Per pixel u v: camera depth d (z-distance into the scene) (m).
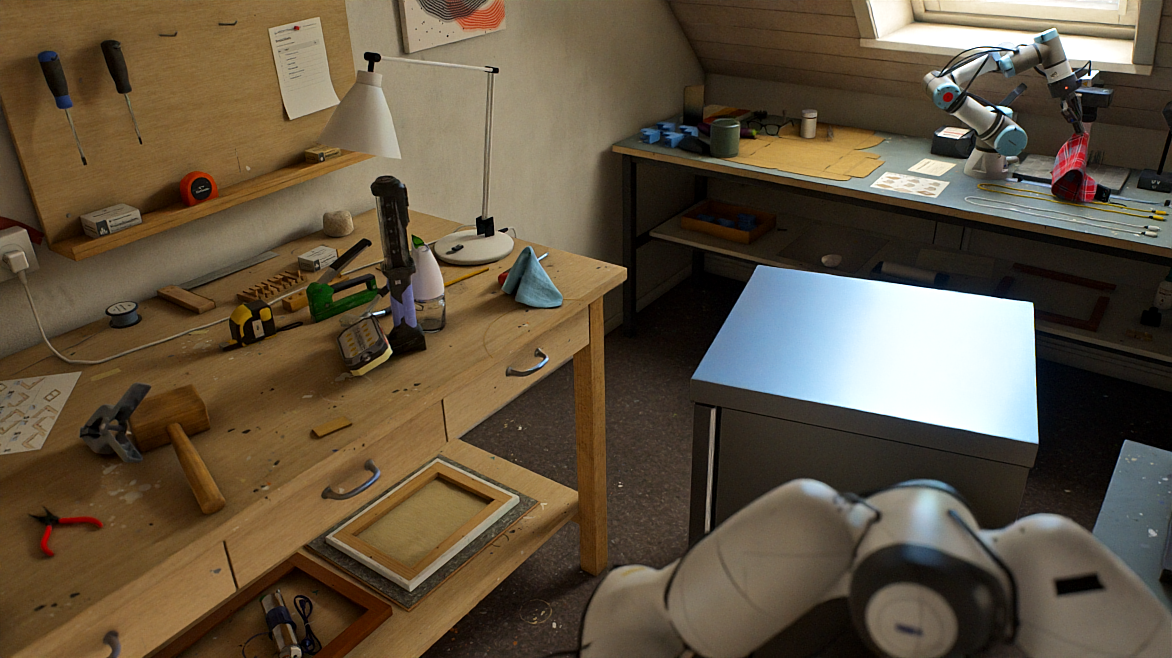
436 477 2.507
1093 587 0.719
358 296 1.947
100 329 1.887
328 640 2.018
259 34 2.037
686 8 3.403
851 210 3.654
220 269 2.128
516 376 1.919
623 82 3.321
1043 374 3.339
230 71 2.003
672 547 2.576
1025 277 3.096
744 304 2.141
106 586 1.226
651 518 2.687
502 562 2.222
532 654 2.249
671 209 3.870
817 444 1.810
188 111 1.948
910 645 0.717
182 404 1.518
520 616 2.361
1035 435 1.651
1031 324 2.020
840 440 1.786
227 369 1.729
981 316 2.059
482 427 3.127
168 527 1.330
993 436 1.656
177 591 1.351
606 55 3.190
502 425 3.135
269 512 1.458
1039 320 2.824
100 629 1.262
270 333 1.830
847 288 2.202
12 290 1.782
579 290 1.994
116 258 1.936
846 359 1.906
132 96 1.842
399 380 1.678
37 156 1.725
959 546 0.750
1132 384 3.265
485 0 2.602
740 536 0.838
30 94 1.686
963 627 0.707
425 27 2.444
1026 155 3.051
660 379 3.375
